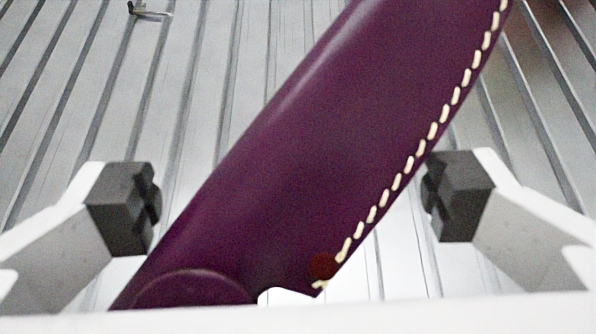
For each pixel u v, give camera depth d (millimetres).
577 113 329
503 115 321
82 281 84
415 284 248
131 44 384
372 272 265
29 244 70
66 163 307
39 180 299
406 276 251
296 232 94
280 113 88
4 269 67
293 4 412
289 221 92
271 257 92
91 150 314
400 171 95
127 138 320
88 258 83
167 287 81
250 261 89
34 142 320
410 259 257
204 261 87
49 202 288
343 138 91
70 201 80
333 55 88
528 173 290
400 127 94
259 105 335
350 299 244
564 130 311
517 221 78
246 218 88
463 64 94
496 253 86
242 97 341
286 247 94
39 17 413
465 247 260
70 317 51
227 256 87
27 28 413
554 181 286
